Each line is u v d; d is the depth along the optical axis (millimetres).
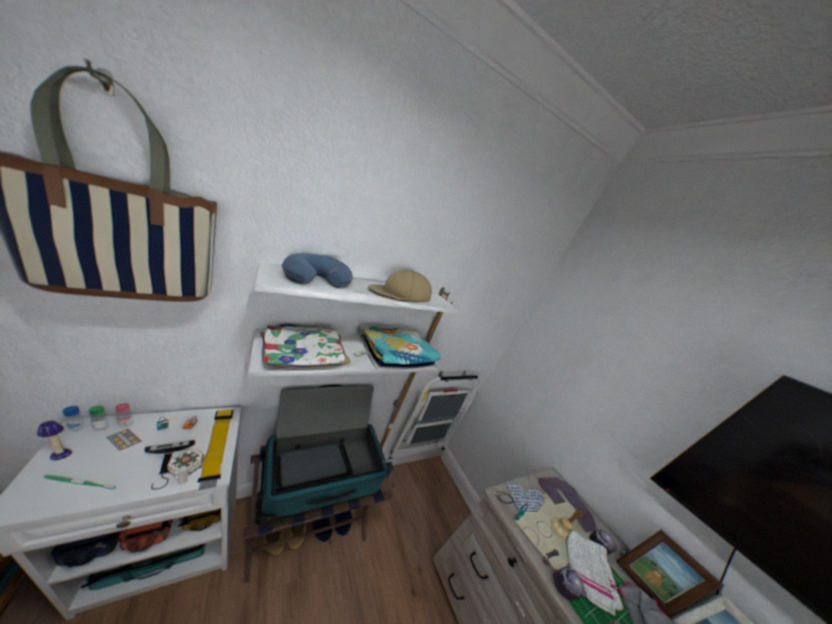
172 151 675
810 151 788
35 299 735
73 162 612
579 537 1022
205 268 768
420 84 790
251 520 1274
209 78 631
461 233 1129
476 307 1419
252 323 1005
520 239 1270
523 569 992
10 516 678
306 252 935
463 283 1290
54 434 768
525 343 1605
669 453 1011
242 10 594
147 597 1120
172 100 629
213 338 981
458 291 1307
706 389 940
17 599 1027
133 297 719
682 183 1038
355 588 1329
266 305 987
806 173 796
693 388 968
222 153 712
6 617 986
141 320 860
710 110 873
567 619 815
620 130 1079
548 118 993
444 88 818
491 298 1424
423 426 1747
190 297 776
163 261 705
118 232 648
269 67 657
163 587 1157
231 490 1117
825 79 653
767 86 721
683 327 1004
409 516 1719
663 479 937
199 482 864
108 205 626
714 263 947
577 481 1288
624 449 1134
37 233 589
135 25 554
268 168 766
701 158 992
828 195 761
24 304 732
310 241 920
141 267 687
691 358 979
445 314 1361
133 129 631
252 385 1160
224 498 936
